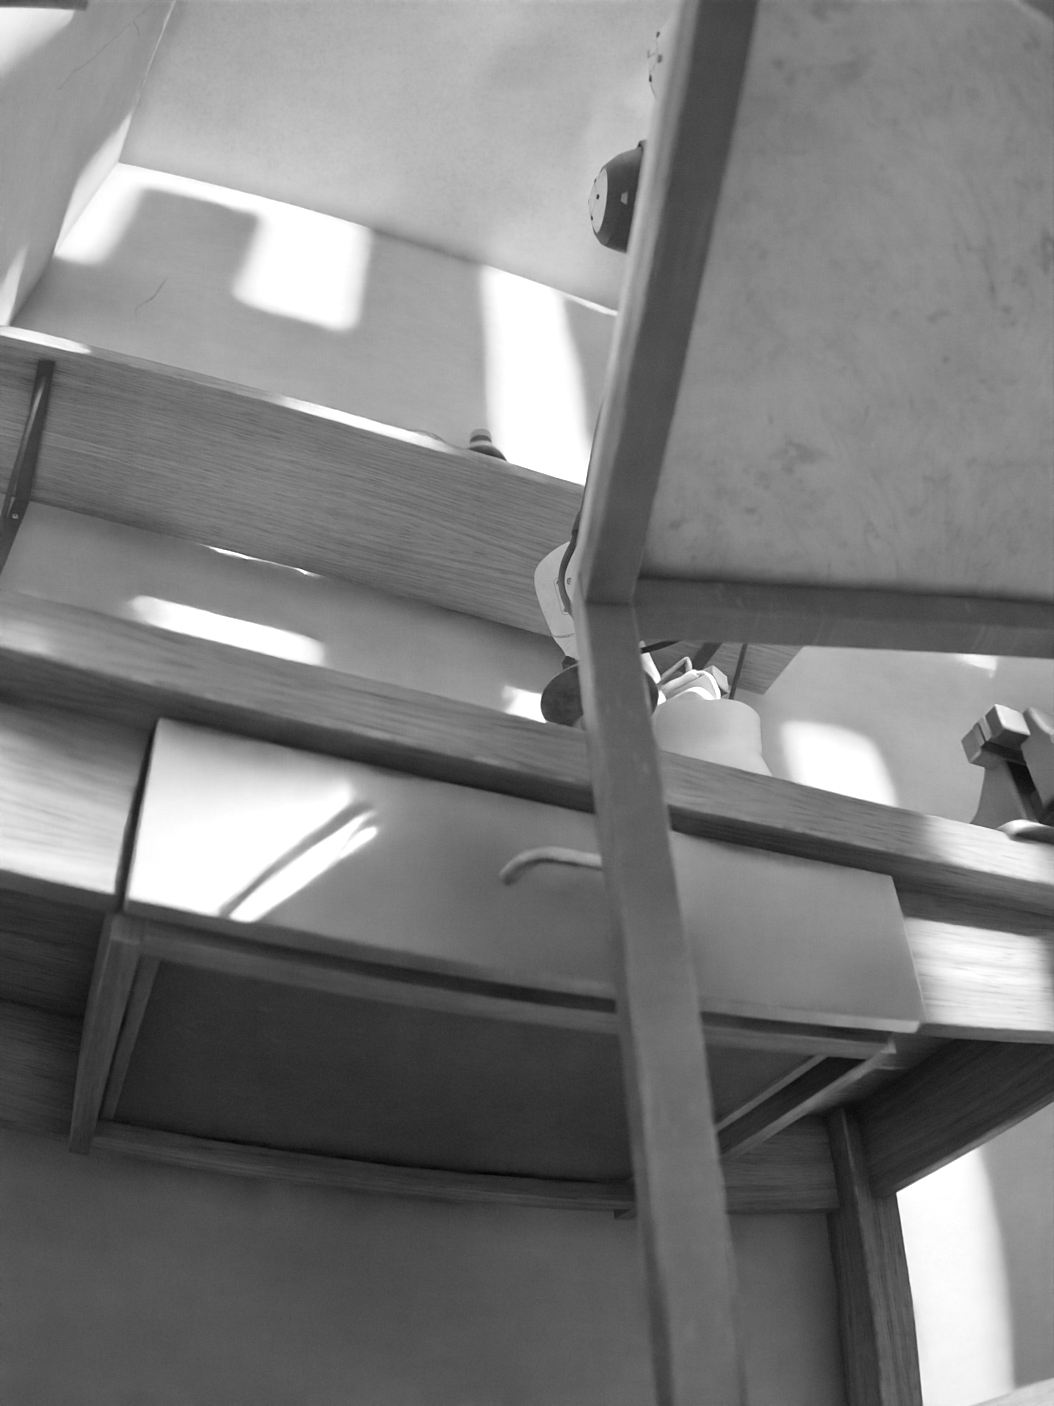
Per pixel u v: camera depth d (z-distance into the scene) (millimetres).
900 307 529
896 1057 1081
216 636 1357
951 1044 1063
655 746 572
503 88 2003
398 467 1352
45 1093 871
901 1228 1085
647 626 652
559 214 2226
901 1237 1077
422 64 1952
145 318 1719
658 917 505
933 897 837
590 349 2236
